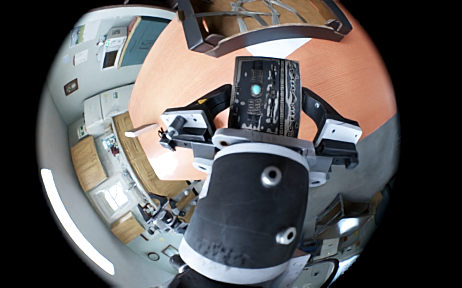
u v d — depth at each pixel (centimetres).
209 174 5.1
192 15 13.9
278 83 9.8
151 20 46.7
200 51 21.1
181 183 197.9
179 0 11.7
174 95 42.8
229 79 29.3
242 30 20.0
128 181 166.9
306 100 8.5
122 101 145.7
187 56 32.6
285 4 7.7
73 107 55.8
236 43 20.0
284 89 9.6
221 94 11.3
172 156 61.0
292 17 10.3
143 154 162.3
